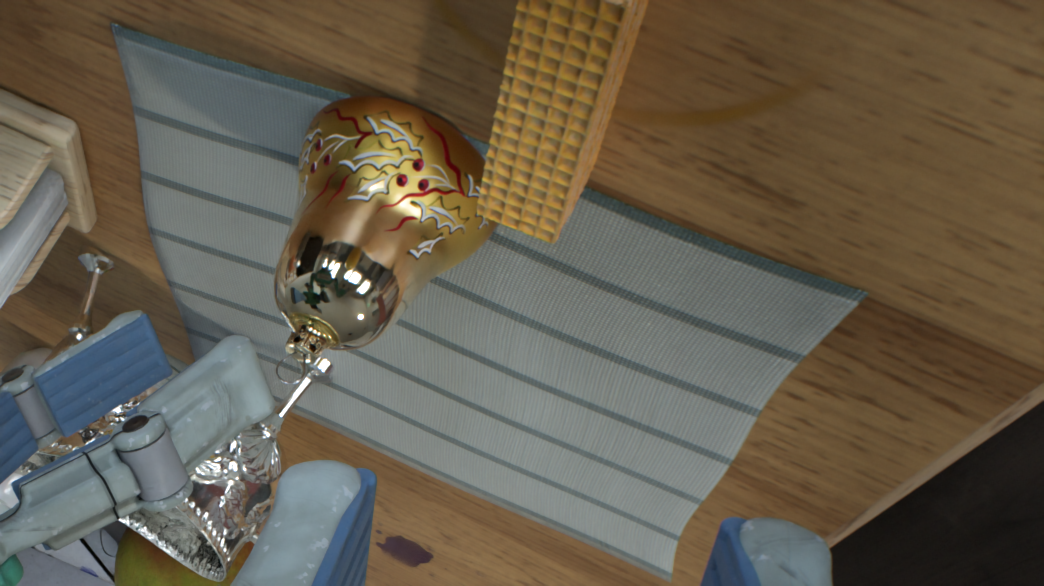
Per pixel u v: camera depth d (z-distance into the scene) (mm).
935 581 1915
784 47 303
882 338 375
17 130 508
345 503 174
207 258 544
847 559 1989
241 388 356
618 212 384
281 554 166
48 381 396
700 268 388
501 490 599
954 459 411
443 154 387
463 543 685
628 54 325
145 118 472
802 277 368
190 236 535
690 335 420
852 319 375
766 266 372
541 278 434
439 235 398
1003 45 274
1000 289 335
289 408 581
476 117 380
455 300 474
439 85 376
